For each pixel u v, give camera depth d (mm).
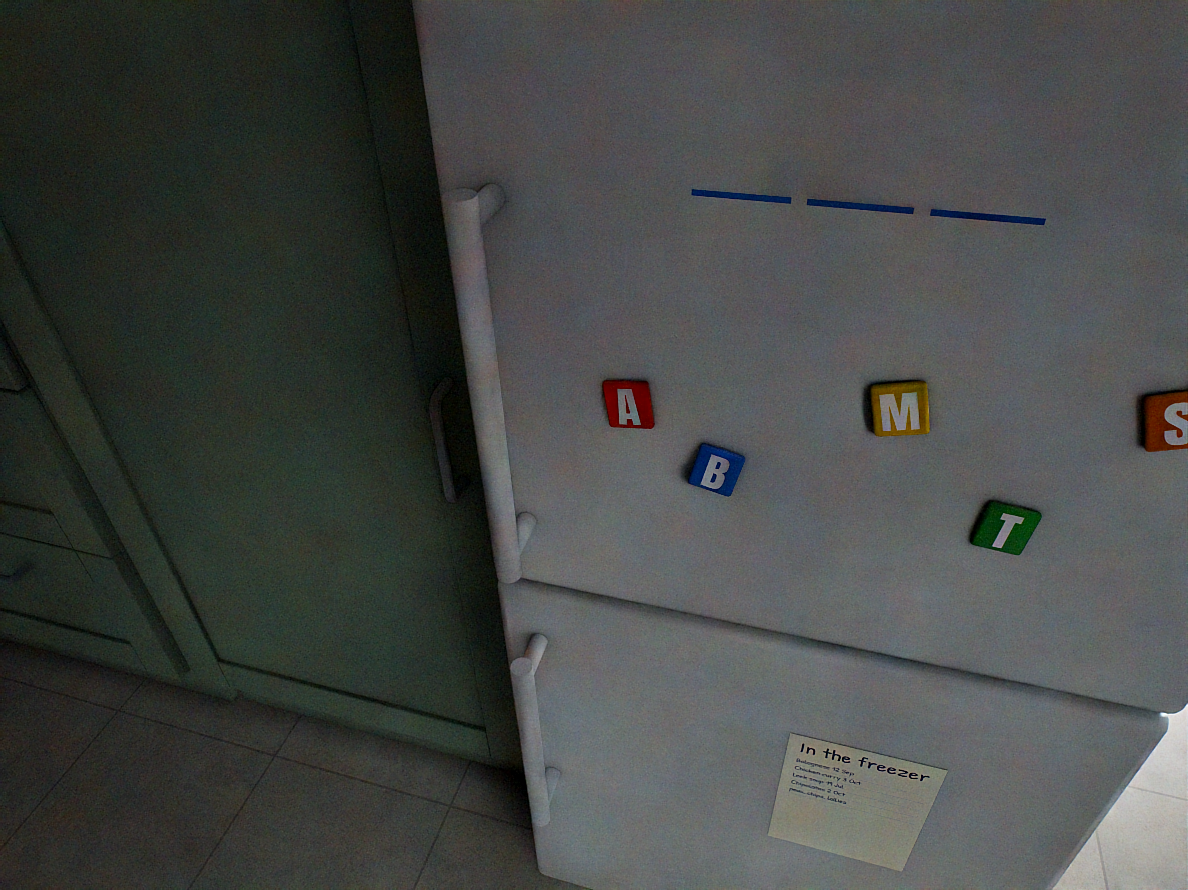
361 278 755
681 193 509
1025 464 555
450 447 846
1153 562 572
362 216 713
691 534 685
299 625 1165
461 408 808
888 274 502
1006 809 787
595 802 1013
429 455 873
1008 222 464
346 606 1099
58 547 1196
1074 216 452
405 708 1218
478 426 597
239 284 803
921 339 522
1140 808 1291
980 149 445
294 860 1262
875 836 878
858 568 655
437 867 1248
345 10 607
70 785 1370
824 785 848
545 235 554
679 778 923
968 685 703
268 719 1459
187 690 1512
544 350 613
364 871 1246
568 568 757
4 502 1169
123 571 1193
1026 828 796
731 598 719
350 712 1266
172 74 682
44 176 791
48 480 1091
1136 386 500
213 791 1354
